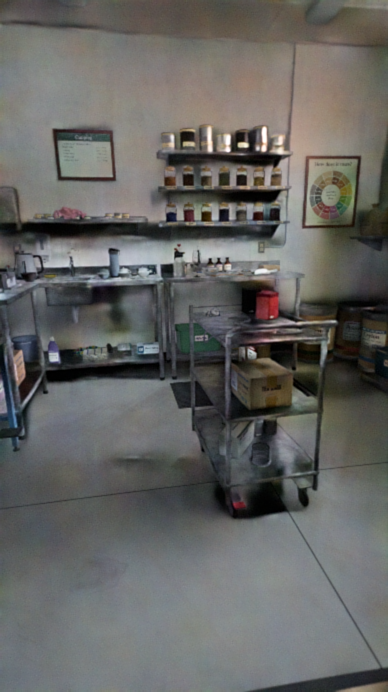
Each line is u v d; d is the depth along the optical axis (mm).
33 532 1716
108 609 1355
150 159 3560
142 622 1307
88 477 2096
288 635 1258
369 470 2111
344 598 1380
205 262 3879
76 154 3444
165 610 1346
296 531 1686
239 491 1953
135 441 2455
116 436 2524
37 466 2212
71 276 3589
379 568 1500
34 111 3323
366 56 3648
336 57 3607
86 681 1145
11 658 1214
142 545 1626
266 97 3592
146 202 3646
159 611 1343
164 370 3775
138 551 1596
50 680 1151
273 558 1548
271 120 3648
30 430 2634
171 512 1814
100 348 3616
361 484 1994
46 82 3286
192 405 2311
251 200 3800
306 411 1668
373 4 2997
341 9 3042
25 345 3396
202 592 1409
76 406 2996
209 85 3490
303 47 3541
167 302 3855
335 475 2071
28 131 3352
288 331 1701
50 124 3365
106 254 3705
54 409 2952
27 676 1164
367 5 3006
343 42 3543
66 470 2165
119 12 2998
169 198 3549
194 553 1579
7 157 3375
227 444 1627
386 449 2314
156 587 1432
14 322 3725
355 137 3814
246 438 1942
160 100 3455
